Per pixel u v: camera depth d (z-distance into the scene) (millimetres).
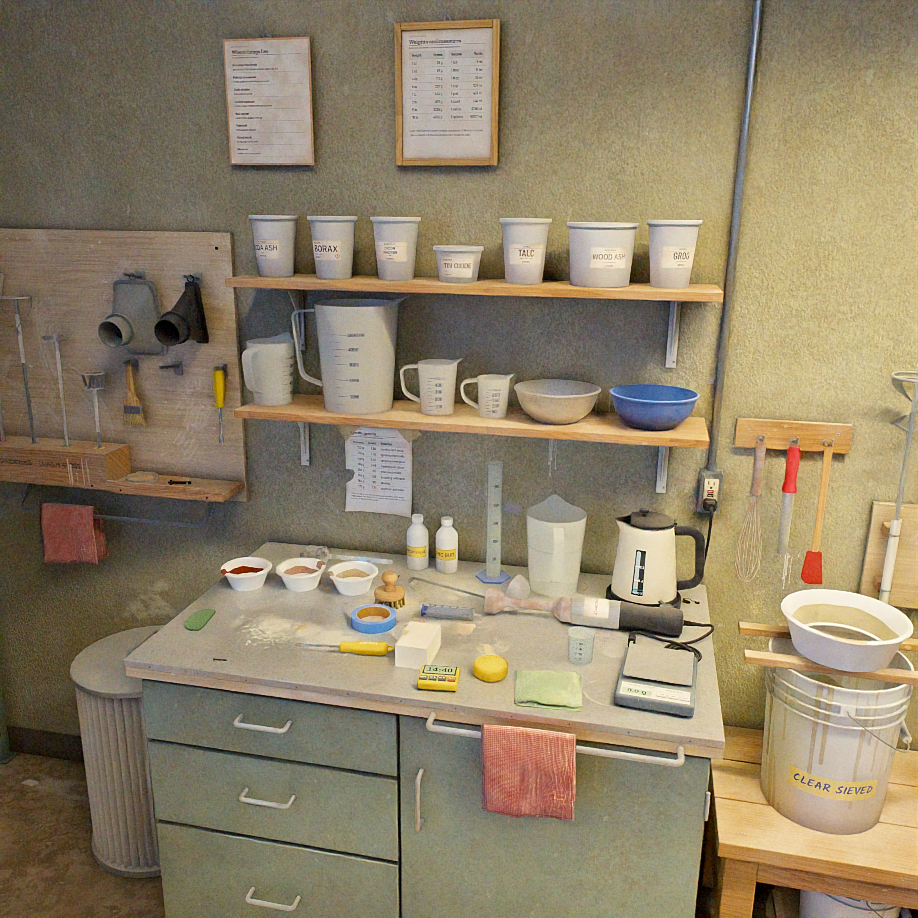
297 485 2382
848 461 2034
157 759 1882
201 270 2254
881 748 1822
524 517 2257
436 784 1734
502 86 1982
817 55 1825
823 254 1925
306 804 1823
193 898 1969
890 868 1789
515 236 1906
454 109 1999
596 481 2186
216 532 2483
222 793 1866
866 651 1769
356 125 2080
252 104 2099
